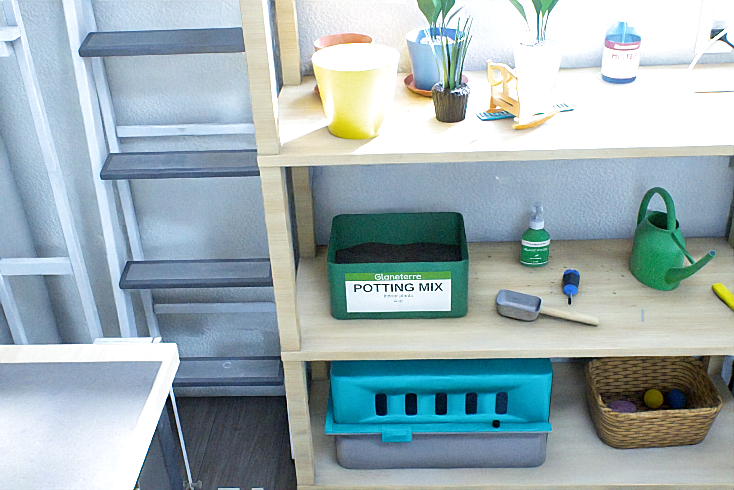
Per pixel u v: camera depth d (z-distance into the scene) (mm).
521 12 1465
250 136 1725
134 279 1691
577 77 1570
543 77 1497
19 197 1812
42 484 751
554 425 1809
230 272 1694
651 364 1831
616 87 1514
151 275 1698
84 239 1867
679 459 1707
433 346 1508
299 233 1772
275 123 1284
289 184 1779
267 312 1955
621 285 1656
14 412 839
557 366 1985
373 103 1316
